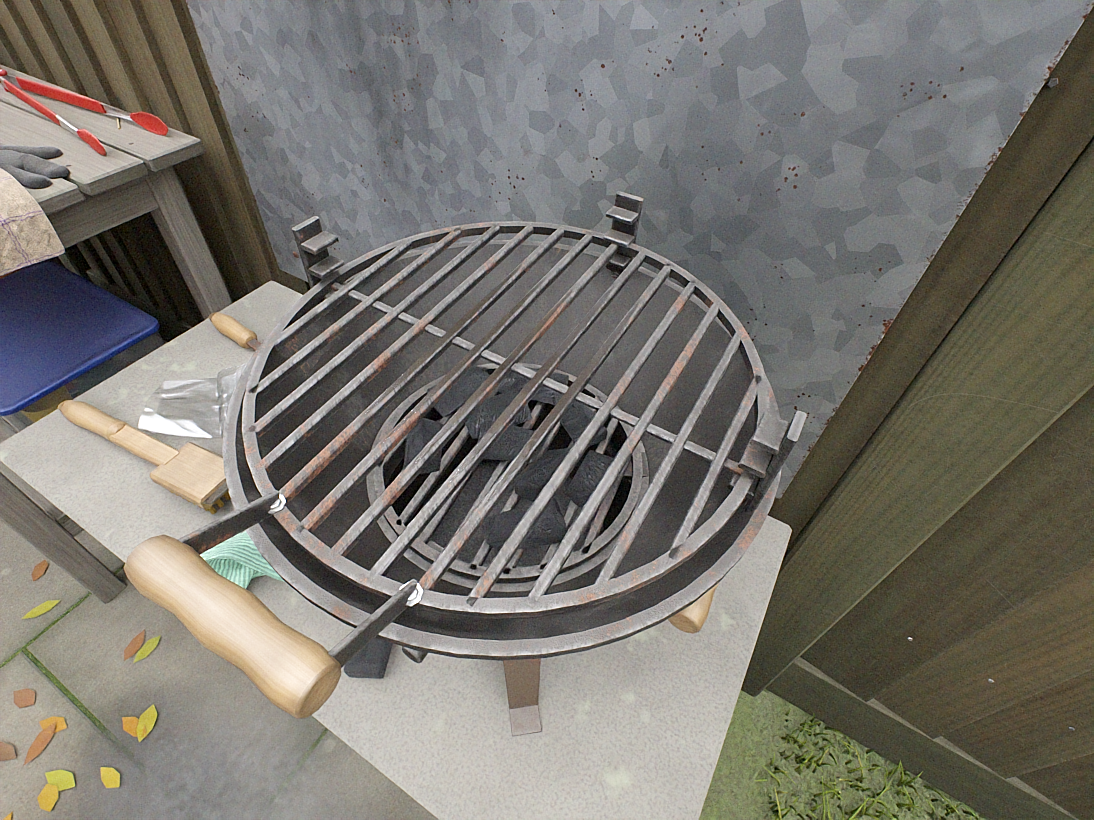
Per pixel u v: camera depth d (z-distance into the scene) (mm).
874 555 653
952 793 906
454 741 514
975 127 370
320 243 393
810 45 389
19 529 890
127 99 933
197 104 840
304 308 401
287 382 399
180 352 853
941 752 853
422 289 413
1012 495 550
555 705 538
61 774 897
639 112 479
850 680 869
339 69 622
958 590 651
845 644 830
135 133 844
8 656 1019
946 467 536
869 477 589
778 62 405
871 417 567
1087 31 336
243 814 873
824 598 747
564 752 511
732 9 400
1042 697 691
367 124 650
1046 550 559
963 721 781
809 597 762
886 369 529
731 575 636
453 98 568
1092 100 351
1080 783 744
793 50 396
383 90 608
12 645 1031
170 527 652
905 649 757
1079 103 355
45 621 1062
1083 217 372
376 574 271
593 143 518
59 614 1073
